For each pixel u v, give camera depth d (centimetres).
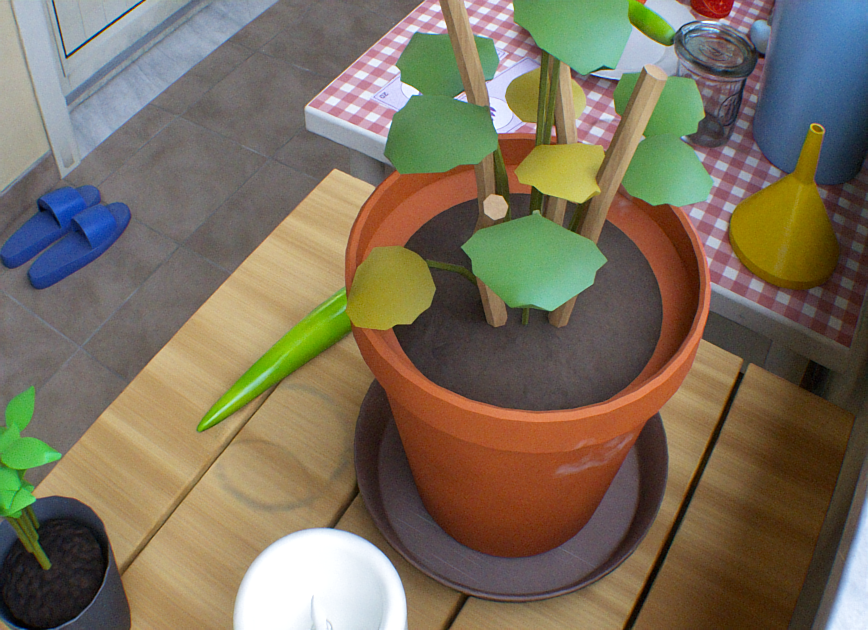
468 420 36.1
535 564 48.1
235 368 57.1
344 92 86.4
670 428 54.0
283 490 51.5
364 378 56.6
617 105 40.7
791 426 53.9
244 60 225.3
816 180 77.7
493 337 40.8
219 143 203.2
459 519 46.0
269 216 187.2
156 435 53.8
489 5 96.8
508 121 83.1
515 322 41.4
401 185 45.1
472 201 46.8
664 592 47.1
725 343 77.8
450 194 47.0
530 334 40.9
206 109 211.8
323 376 56.7
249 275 62.3
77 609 40.2
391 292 38.0
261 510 50.6
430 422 37.5
